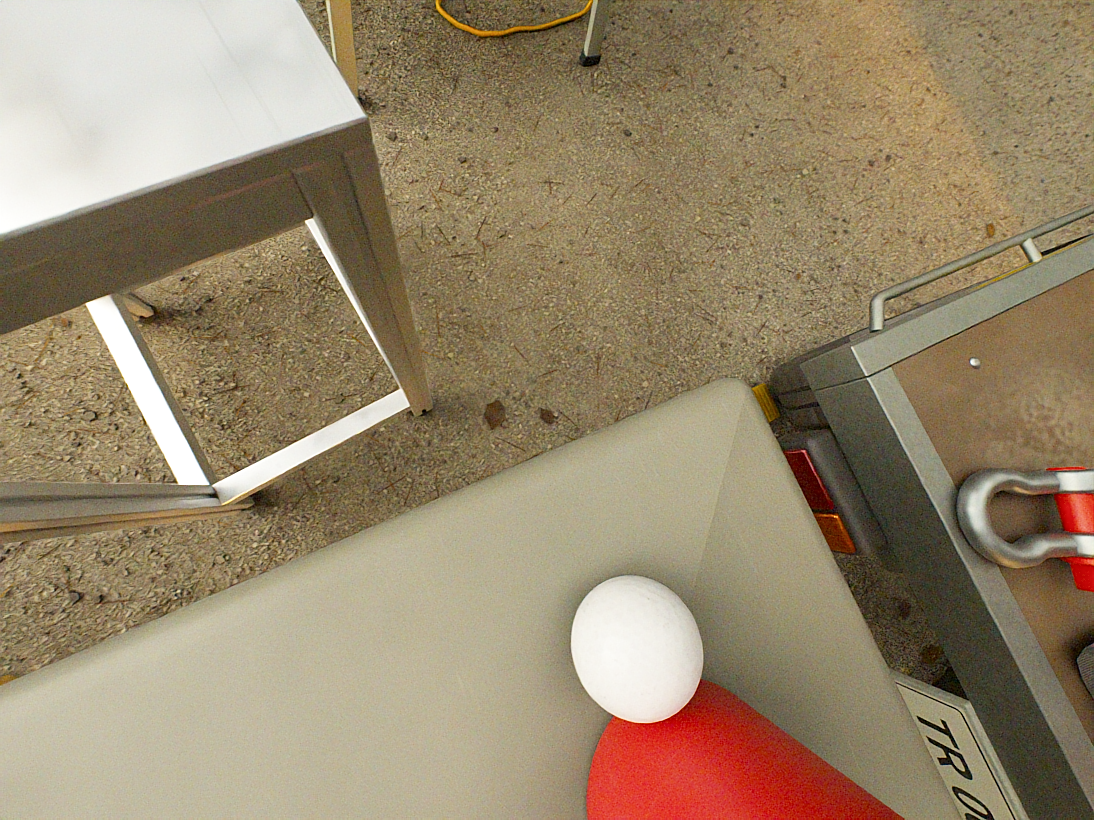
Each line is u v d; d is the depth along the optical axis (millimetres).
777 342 1110
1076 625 363
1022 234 493
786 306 1138
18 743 127
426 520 163
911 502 376
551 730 154
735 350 1081
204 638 141
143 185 168
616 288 1052
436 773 145
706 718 134
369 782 141
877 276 1219
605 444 181
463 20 1126
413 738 146
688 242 1120
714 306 1096
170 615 148
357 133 196
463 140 1054
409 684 149
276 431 845
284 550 807
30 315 192
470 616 157
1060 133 1511
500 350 965
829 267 1190
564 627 162
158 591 758
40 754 127
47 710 130
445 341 945
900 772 176
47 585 730
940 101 1423
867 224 1252
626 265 1071
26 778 126
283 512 816
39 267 175
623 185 1117
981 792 409
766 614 178
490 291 989
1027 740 358
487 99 1091
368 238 280
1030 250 493
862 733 176
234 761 136
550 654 159
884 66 1405
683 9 1285
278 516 816
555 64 1154
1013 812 386
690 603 173
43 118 166
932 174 1346
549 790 151
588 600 145
